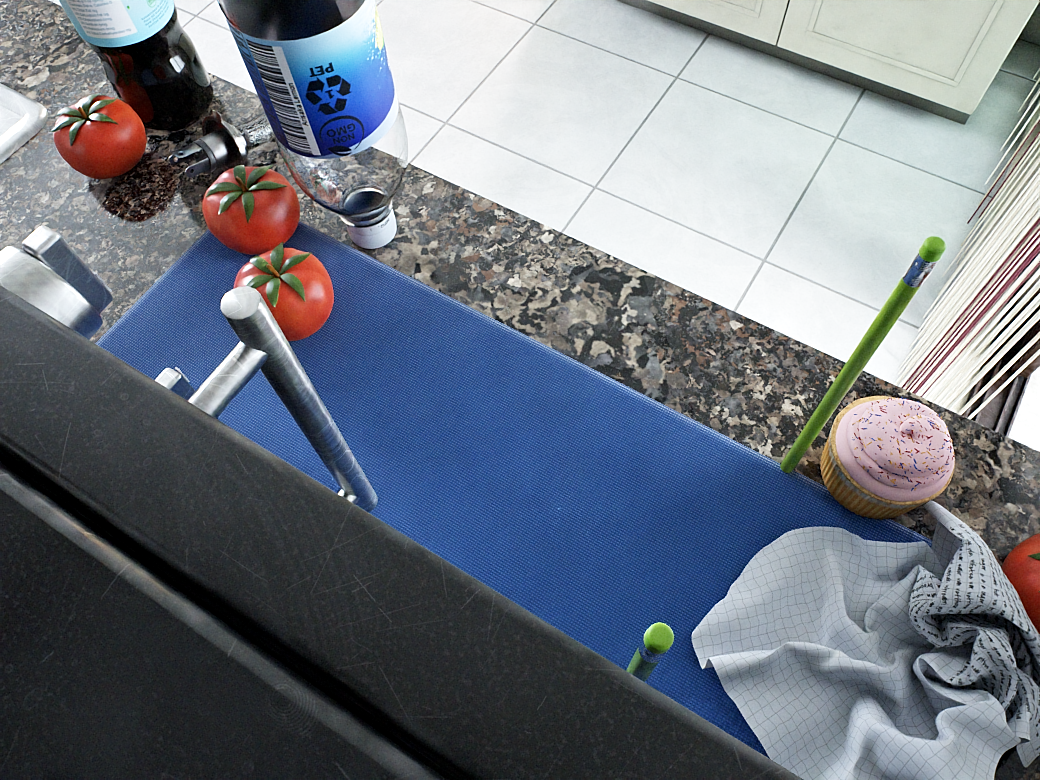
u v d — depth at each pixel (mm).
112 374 166
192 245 515
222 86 588
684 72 1874
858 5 1610
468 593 142
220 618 147
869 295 1562
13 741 131
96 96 529
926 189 1681
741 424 444
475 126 1818
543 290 491
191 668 136
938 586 365
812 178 1709
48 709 134
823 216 1658
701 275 1600
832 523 412
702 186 1708
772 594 387
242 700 133
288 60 358
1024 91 1804
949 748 319
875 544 387
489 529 419
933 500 419
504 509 424
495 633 139
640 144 1772
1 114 581
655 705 132
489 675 135
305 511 150
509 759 129
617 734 130
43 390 165
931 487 379
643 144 1772
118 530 152
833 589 385
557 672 135
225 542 148
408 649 138
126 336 484
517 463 436
